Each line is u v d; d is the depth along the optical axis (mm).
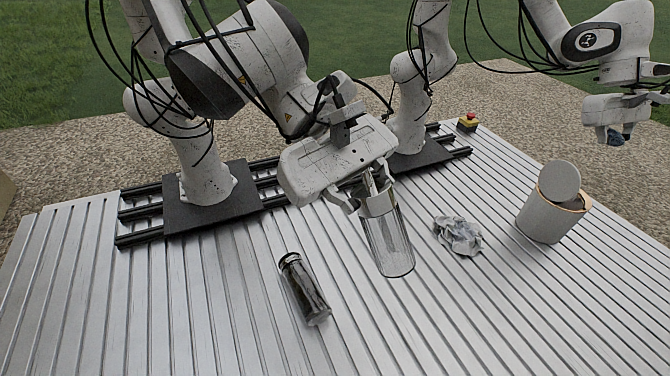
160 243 884
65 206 979
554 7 796
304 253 895
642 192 2348
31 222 921
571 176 803
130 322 713
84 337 695
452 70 1054
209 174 905
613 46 683
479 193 1115
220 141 2618
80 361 658
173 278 803
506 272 864
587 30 692
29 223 917
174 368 646
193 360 665
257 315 739
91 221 934
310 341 699
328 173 410
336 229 955
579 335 741
